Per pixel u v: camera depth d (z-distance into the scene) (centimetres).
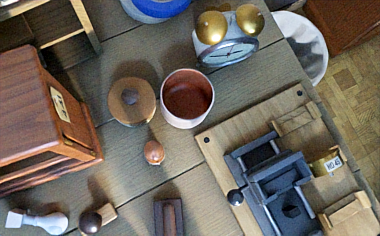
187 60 60.2
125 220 54.5
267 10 63.1
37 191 54.4
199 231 55.0
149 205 55.2
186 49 60.6
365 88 142.7
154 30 60.8
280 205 54.3
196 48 53.1
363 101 141.5
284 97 58.6
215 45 49.6
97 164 55.8
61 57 57.8
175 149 57.2
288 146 57.0
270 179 51.3
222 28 47.5
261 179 51.2
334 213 54.9
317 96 60.7
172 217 50.7
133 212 54.8
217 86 59.7
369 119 140.3
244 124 57.2
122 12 61.0
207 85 53.4
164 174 56.3
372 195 58.2
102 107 57.6
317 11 139.5
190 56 60.4
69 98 46.9
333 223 54.6
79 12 44.6
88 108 55.9
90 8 60.7
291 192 54.8
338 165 51.3
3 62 31.3
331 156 51.1
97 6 60.9
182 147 57.3
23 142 30.1
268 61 61.3
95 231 47.4
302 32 114.9
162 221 52.9
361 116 140.2
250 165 55.2
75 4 42.6
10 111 30.5
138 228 54.4
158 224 52.8
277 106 58.2
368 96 142.1
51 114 30.9
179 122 52.0
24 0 37.3
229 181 55.2
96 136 53.8
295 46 121.2
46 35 48.2
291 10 145.3
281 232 53.6
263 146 55.9
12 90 30.9
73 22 48.8
